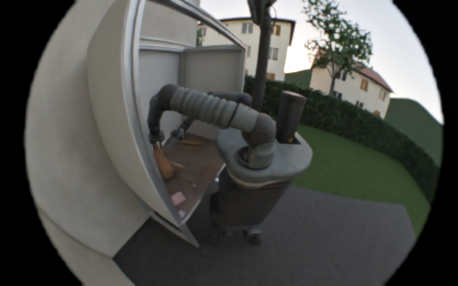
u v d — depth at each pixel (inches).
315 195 63.63
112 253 18.59
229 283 24.30
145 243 31.43
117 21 3.97
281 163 16.24
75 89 10.49
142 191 17.60
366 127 133.21
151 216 40.41
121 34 4.49
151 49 25.54
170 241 36.20
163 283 18.84
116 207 26.32
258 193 23.19
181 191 28.08
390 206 36.48
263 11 13.00
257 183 14.70
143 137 10.40
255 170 14.60
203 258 32.77
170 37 31.41
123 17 3.70
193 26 37.88
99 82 8.81
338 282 14.19
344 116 147.92
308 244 37.07
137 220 35.62
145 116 33.31
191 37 40.30
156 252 29.79
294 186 71.09
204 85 42.38
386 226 25.04
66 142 10.48
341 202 55.73
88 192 16.54
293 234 43.09
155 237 35.61
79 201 12.79
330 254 29.11
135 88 8.01
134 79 7.58
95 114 15.19
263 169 14.84
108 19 4.00
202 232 43.24
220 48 32.72
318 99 157.36
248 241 41.33
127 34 4.92
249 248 38.38
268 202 27.68
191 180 31.84
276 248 37.79
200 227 45.25
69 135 11.26
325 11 130.09
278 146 20.03
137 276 16.80
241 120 12.50
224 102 13.16
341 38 130.90
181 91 12.89
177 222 19.13
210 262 31.66
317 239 38.31
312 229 43.83
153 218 40.58
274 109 194.08
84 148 16.05
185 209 23.88
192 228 44.10
